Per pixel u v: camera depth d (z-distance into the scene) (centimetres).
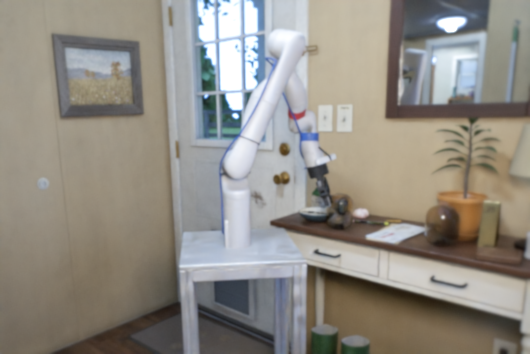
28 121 217.4
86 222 246.2
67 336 247.2
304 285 141.8
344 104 190.5
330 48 190.6
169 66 264.2
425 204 173.6
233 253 149.0
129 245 268.1
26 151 218.6
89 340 253.2
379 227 169.5
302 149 167.5
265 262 139.7
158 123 271.2
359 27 180.0
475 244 146.0
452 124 161.8
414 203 176.6
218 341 246.5
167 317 278.1
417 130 170.9
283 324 182.8
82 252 246.9
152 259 281.6
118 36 245.0
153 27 259.8
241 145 145.8
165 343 246.2
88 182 243.9
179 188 278.9
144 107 262.7
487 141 154.9
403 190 178.8
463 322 171.2
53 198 231.3
